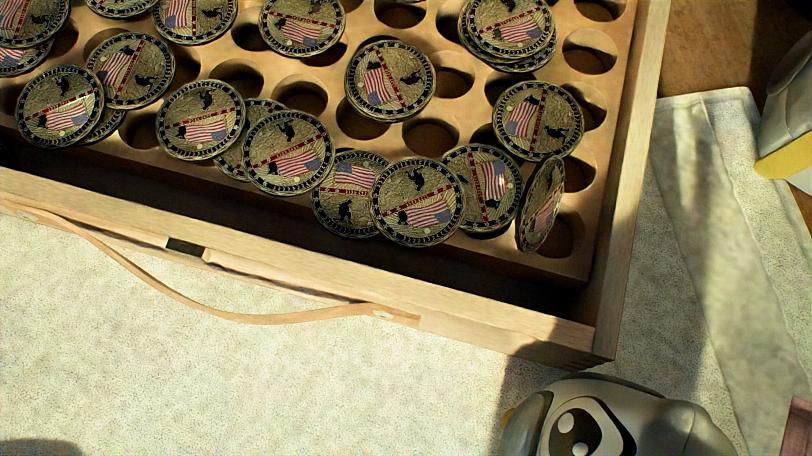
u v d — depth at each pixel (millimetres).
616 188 270
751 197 328
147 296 307
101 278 310
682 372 298
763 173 325
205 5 313
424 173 280
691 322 306
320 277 252
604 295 250
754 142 338
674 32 363
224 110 289
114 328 302
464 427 289
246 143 284
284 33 307
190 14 311
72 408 290
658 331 304
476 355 300
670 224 322
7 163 310
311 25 309
